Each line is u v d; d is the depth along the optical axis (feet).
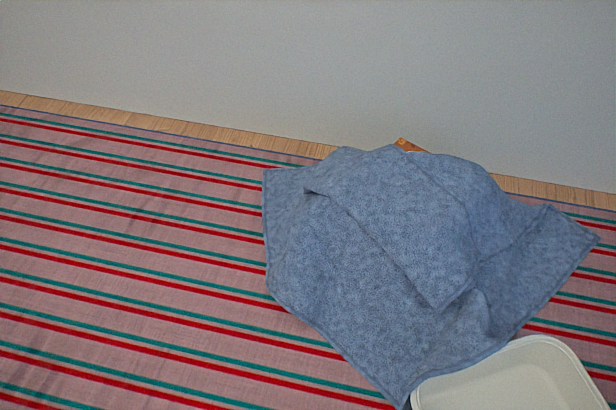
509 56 2.367
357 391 2.153
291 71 2.711
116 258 2.551
